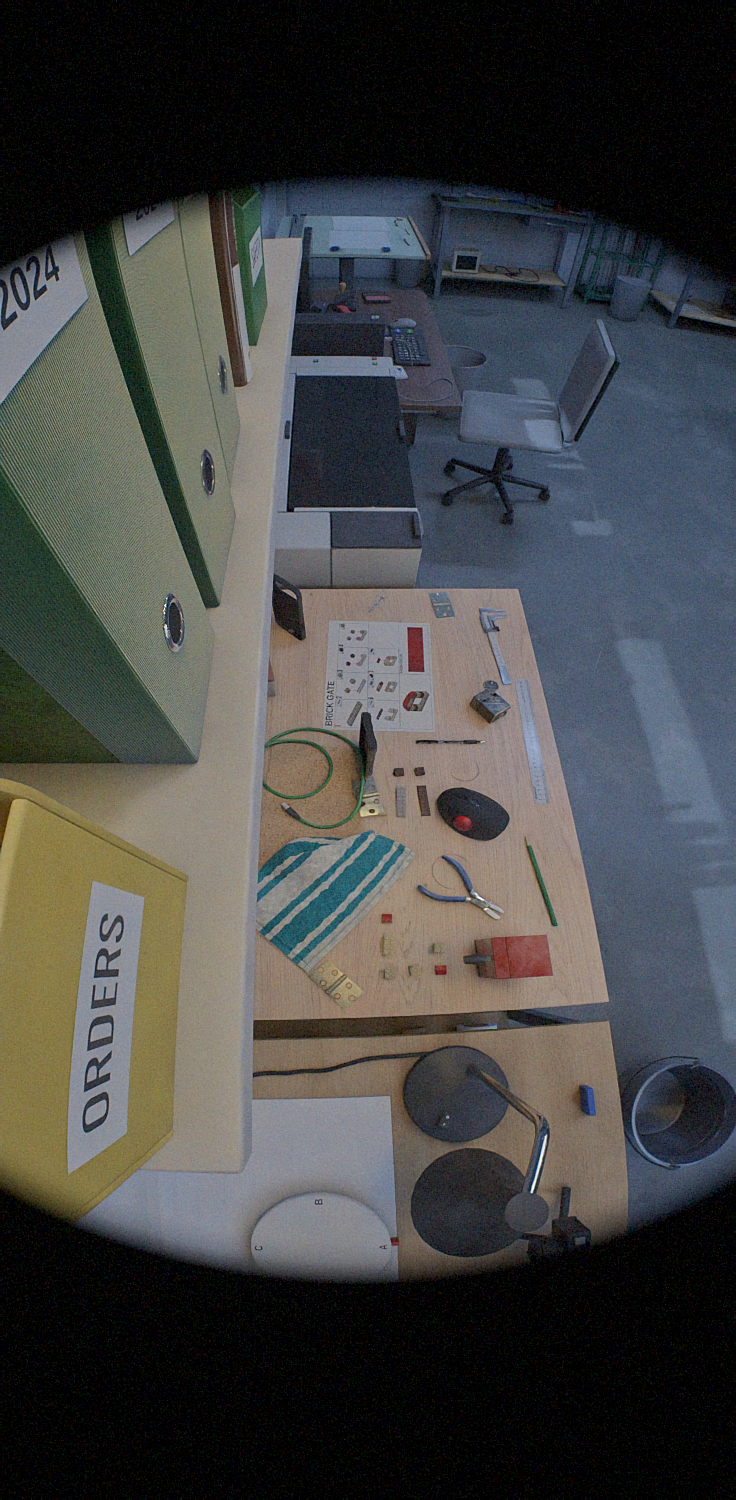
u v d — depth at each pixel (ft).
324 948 2.755
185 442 0.616
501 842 3.072
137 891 0.469
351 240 7.757
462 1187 1.552
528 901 2.915
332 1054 2.684
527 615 7.492
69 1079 0.316
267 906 2.824
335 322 5.171
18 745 0.634
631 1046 4.915
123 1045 0.407
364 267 13.259
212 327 0.774
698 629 7.495
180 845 0.652
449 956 2.766
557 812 3.170
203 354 0.727
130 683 0.497
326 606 3.879
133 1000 0.438
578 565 8.012
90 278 0.334
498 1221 1.340
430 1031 4.090
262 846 3.008
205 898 0.622
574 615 7.523
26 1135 0.255
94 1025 0.361
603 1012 5.074
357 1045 2.710
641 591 7.806
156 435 0.544
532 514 8.542
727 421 10.464
